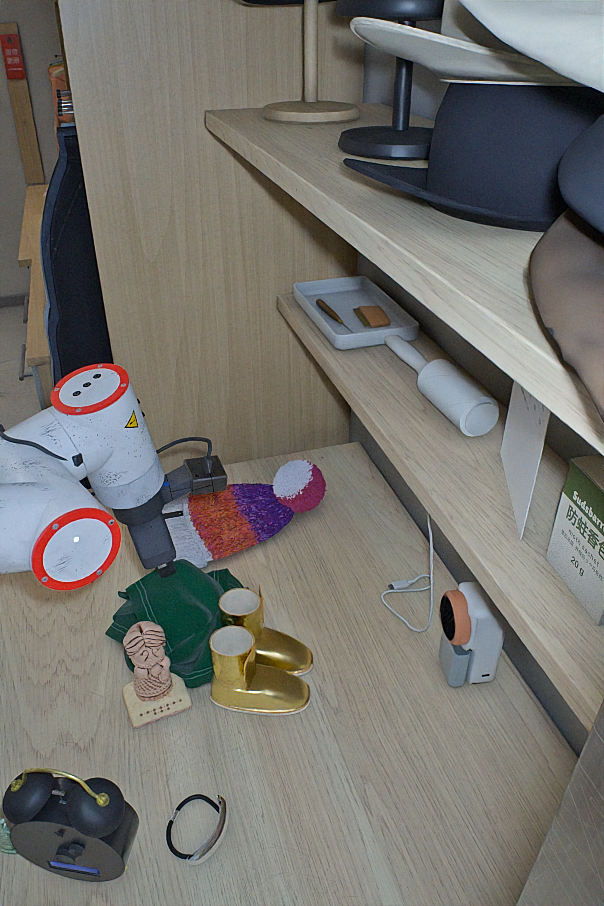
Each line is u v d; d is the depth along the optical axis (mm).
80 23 926
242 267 1189
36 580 1065
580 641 544
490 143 459
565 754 818
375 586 1056
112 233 1093
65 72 1935
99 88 977
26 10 3390
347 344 974
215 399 1313
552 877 153
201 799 774
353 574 1078
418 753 822
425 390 837
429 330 1018
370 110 966
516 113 444
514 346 335
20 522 549
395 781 793
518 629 576
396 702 883
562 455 759
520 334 331
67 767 805
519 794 777
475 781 791
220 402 1320
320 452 1360
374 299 1129
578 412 297
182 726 854
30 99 3612
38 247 2359
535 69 411
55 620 998
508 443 725
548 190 457
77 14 920
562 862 148
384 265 468
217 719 862
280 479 1168
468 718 862
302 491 1154
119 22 940
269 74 1036
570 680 514
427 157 671
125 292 1151
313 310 1045
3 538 539
